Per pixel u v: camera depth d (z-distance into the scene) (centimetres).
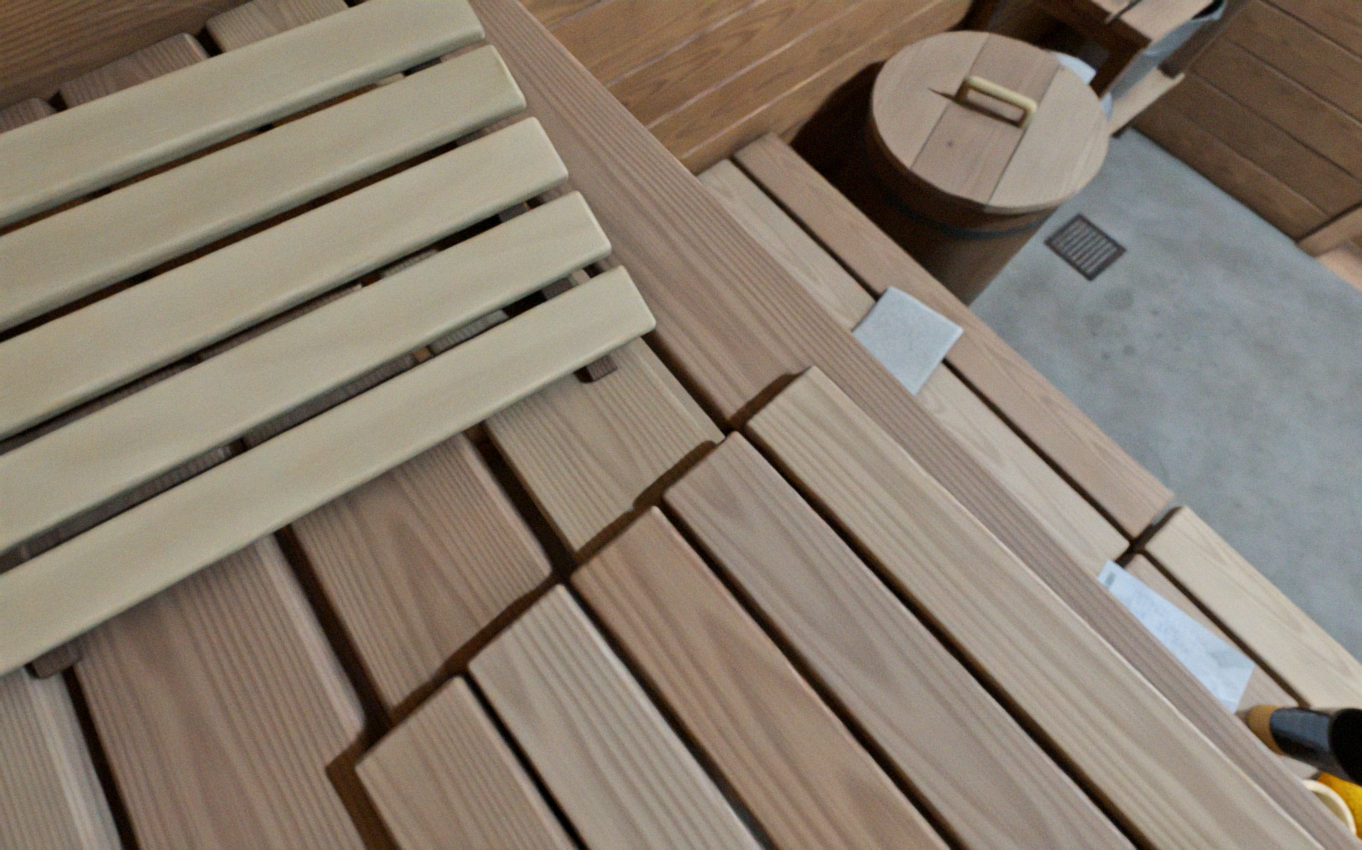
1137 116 157.4
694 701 22.8
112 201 25.8
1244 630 68.0
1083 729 22.6
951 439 28.2
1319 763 56.6
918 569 24.8
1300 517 125.2
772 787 21.8
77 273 25.1
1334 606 118.4
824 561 24.9
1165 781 21.9
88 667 24.2
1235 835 21.3
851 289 85.1
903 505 25.8
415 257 32.0
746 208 90.5
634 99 71.9
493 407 26.8
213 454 27.8
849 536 25.6
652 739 22.3
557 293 29.2
